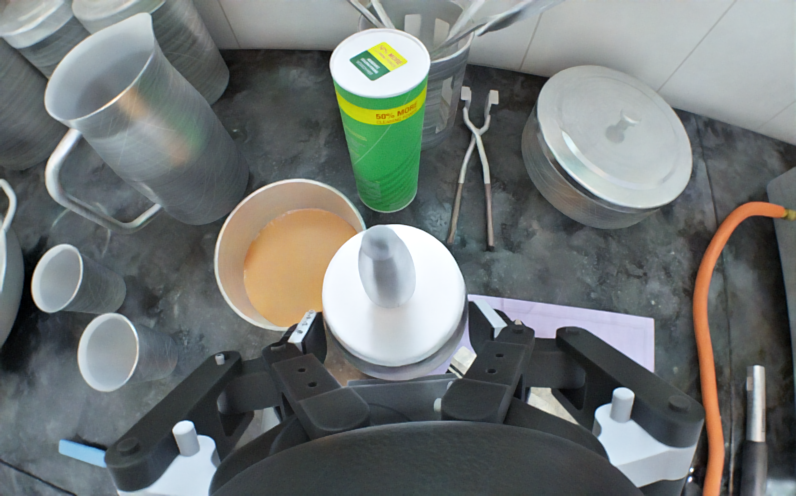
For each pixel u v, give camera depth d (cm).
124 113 21.3
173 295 35.5
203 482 6.6
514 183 39.2
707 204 38.9
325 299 14.1
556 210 38.4
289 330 14.8
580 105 34.3
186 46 33.8
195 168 29.6
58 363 33.1
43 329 34.2
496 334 12.8
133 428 7.2
